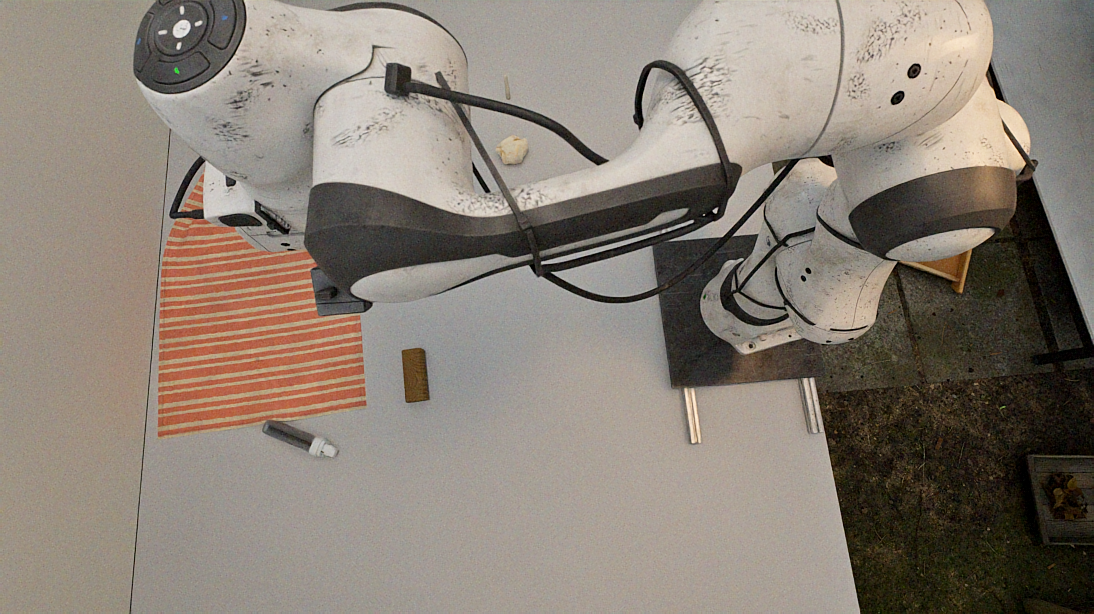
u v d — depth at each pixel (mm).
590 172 309
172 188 1173
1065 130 1750
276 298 1112
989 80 398
